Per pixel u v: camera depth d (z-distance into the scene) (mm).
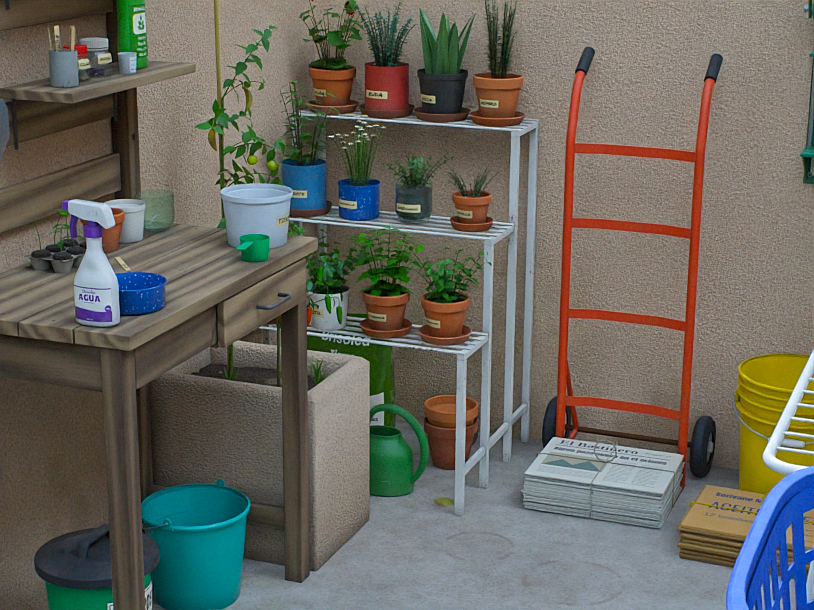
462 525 3993
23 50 3210
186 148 3882
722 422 4349
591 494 4015
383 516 4043
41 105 3248
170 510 3646
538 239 4410
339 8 4451
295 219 4226
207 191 4007
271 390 3657
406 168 4502
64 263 3173
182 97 3836
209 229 3555
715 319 4280
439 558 3807
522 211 4406
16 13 3134
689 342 4118
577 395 4489
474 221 4102
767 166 4121
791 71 4036
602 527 3988
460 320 3994
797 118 4061
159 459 3813
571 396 4301
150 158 3726
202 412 3731
